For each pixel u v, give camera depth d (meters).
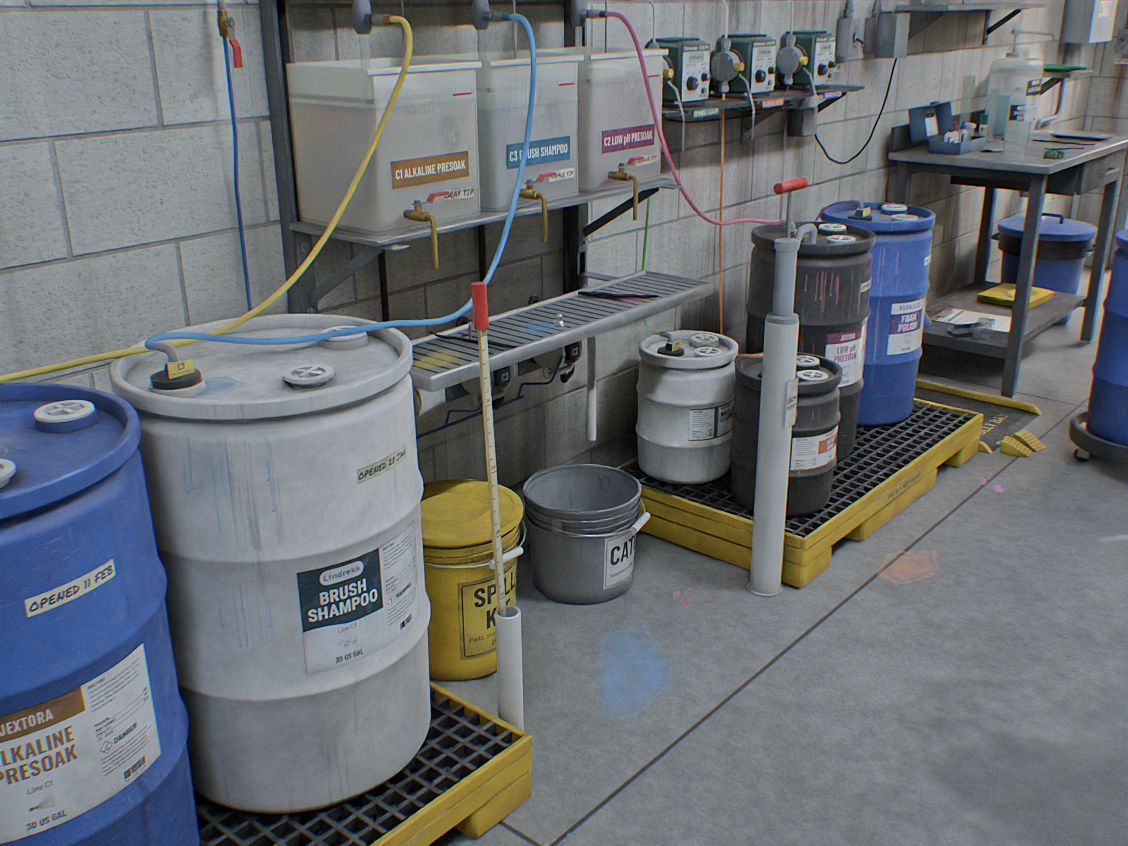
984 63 4.807
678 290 2.668
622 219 3.095
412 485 1.867
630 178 2.504
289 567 1.704
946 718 2.361
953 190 4.863
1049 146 4.325
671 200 3.254
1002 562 3.006
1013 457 3.685
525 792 2.106
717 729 2.330
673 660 2.571
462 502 2.510
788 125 3.649
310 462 1.664
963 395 4.224
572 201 2.436
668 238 3.287
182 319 2.116
